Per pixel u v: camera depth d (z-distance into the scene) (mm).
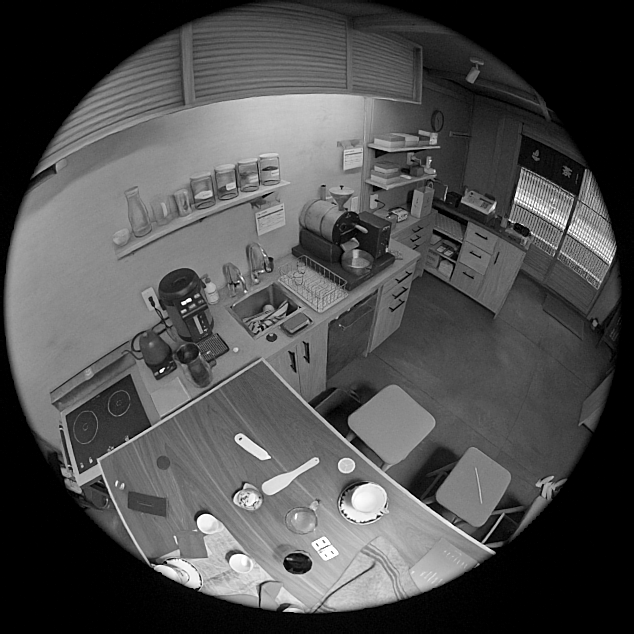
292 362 1487
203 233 1368
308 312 1481
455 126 2502
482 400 1900
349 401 1826
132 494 650
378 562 518
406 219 2309
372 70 955
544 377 1952
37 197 610
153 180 1018
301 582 494
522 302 2753
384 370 2198
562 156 1865
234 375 1091
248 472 795
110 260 1053
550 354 2140
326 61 777
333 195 1430
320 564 547
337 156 1691
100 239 964
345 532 634
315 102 1327
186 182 1144
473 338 2395
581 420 1447
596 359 1953
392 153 2042
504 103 2138
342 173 1810
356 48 818
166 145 963
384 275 1707
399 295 1933
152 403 1160
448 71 1537
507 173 2740
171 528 594
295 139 1410
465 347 2322
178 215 1146
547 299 2764
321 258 1730
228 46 535
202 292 1261
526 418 1690
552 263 2769
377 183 1927
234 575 495
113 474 699
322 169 1675
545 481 1139
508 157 2594
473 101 2470
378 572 483
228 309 1503
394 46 911
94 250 964
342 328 1714
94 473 810
